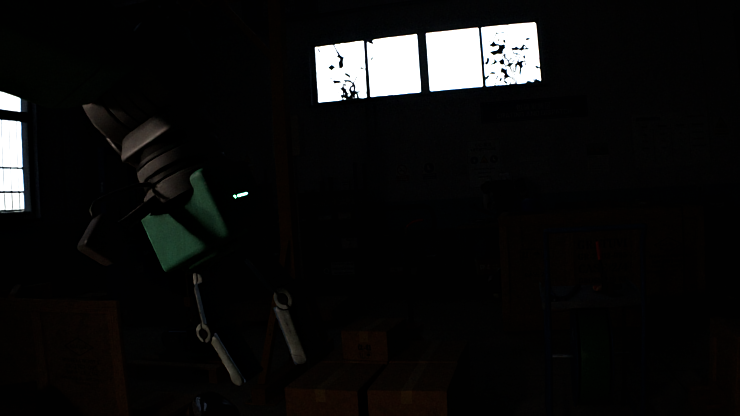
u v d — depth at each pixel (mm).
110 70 345
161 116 385
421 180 8613
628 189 7899
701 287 4760
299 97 9021
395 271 8394
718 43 7487
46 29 301
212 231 378
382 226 8784
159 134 380
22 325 3072
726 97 7499
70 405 3003
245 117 9258
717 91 7527
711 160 7575
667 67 7686
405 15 8565
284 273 394
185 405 3377
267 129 9173
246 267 9359
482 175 8392
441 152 8524
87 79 340
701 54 7556
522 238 5150
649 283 4891
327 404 2636
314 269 8764
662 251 4853
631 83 7822
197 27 9417
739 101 7455
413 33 8648
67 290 6908
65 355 2992
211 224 377
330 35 8860
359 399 2611
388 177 8731
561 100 8068
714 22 7484
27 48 297
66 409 3014
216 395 993
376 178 8776
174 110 384
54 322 3002
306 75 8980
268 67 9129
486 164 8372
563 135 8090
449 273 8258
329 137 8929
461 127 8438
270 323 3941
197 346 4454
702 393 2910
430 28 8583
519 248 5160
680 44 7623
